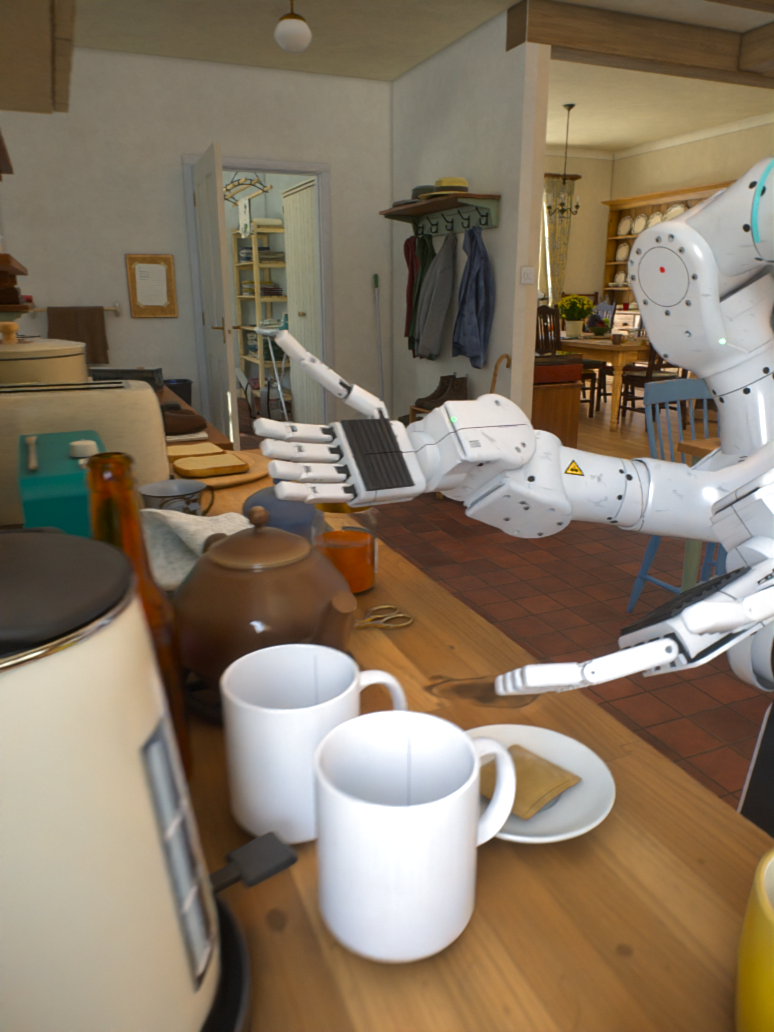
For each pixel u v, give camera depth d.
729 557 0.470
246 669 0.471
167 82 4.653
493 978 0.356
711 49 4.177
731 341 0.817
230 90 4.804
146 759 0.266
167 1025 0.276
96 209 4.687
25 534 0.303
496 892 0.407
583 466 0.803
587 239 10.256
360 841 0.339
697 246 0.760
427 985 0.353
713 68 4.218
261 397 6.628
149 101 4.642
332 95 5.057
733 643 0.403
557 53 3.923
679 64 4.130
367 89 5.136
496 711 0.582
